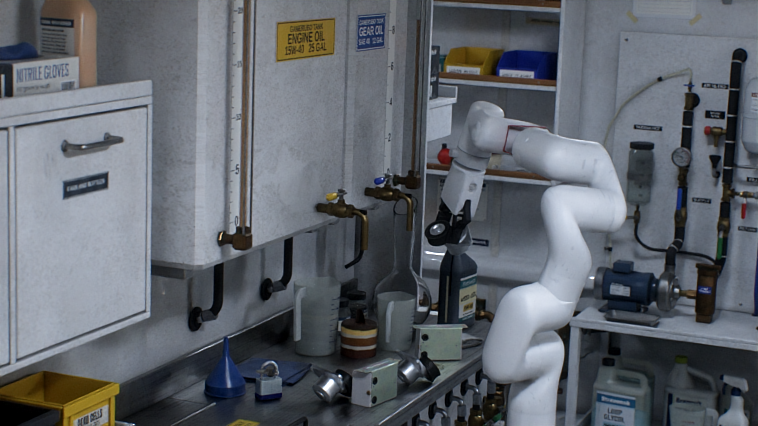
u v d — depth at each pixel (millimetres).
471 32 5753
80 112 2471
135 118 2623
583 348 5773
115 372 3082
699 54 5426
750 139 5248
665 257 5395
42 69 2463
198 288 3358
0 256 2317
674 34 5450
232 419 3102
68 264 2484
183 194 2731
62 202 2451
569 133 5535
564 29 5344
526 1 5373
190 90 2694
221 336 3478
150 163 2683
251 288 3590
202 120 2702
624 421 5342
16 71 2395
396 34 3454
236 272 3513
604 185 2989
